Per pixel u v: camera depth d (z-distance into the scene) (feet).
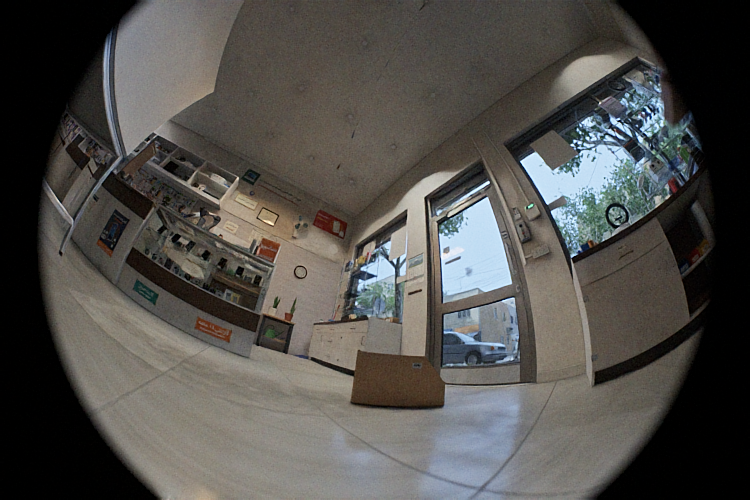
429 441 1.135
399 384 2.703
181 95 2.048
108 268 1.692
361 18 5.223
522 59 5.256
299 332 11.040
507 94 7.347
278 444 0.756
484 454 0.708
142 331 1.230
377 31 5.853
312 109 9.950
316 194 16.262
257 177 13.311
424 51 6.542
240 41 5.299
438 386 2.688
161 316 2.794
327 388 3.280
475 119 9.128
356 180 14.675
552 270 3.758
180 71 1.487
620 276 1.384
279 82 8.235
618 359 0.878
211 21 1.058
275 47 6.242
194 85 2.238
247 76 7.500
